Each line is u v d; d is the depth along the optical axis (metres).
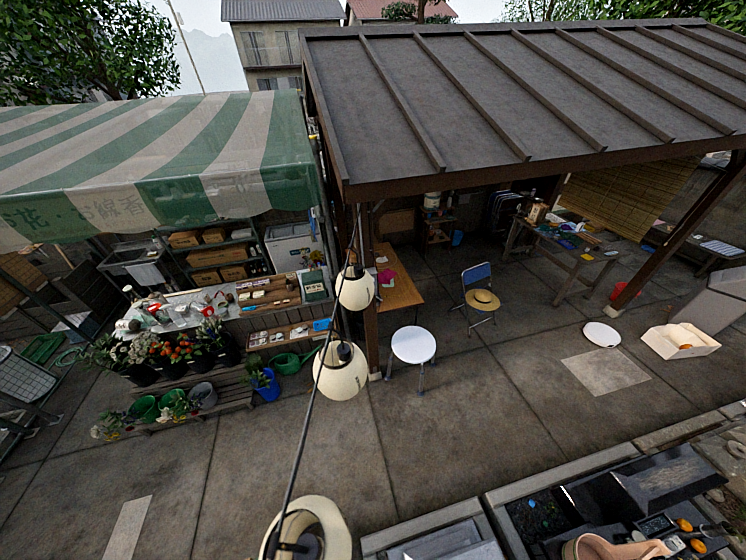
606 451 2.027
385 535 1.714
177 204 1.115
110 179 1.111
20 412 2.516
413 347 2.419
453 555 0.910
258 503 1.995
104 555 1.810
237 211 1.216
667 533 1.525
